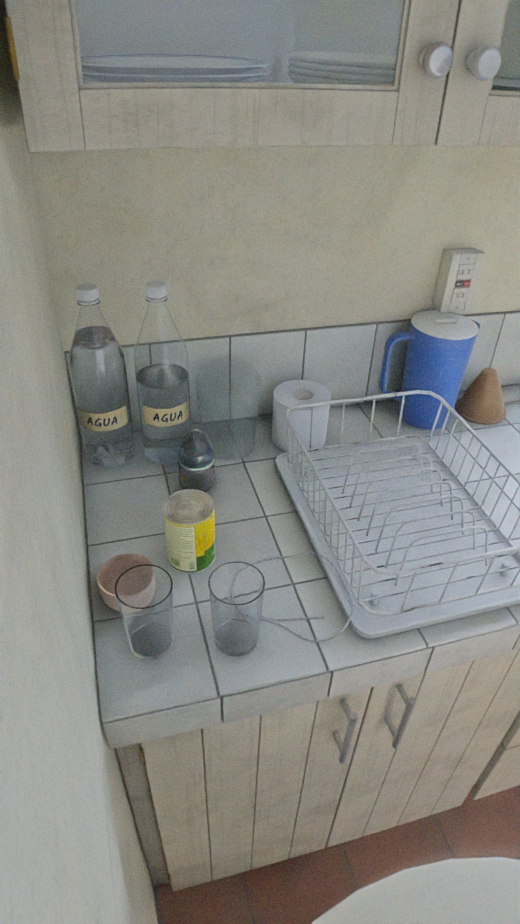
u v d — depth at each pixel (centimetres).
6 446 37.8
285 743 92.5
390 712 95.9
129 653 77.4
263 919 126.5
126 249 96.3
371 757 105.2
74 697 52.1
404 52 60.2
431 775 119.7
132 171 89.4
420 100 63.6
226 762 91.2
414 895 24.7
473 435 97.9
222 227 98.3
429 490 104.2
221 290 105.0
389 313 117.3
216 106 58.8
